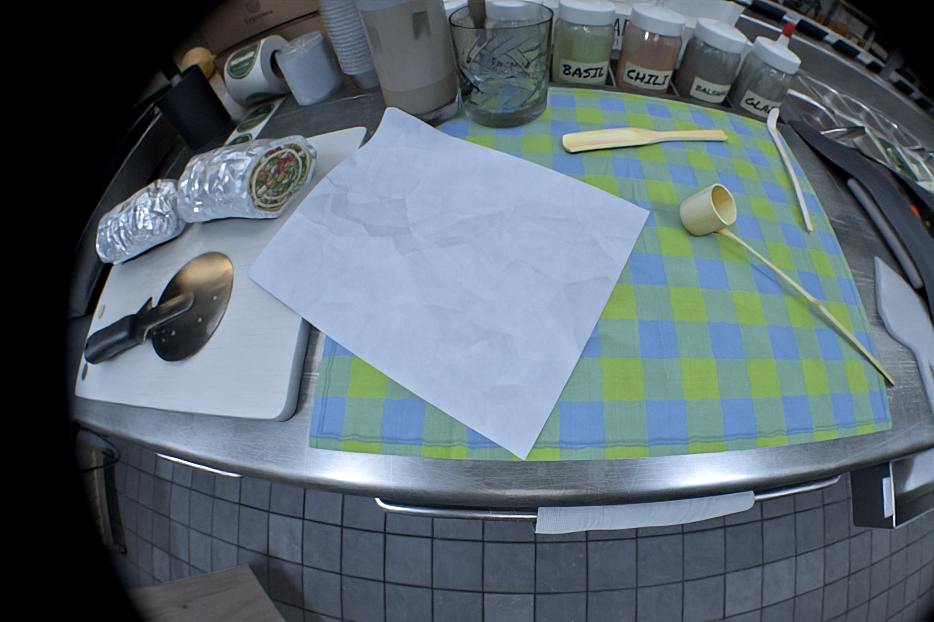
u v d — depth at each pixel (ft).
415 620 2.634
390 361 0.611
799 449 0.578
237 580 2.340
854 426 0.590
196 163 0.558
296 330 0.597
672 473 0.566
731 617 2.646
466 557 2.872
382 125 0.788
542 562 2.878
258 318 0.604
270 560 2.704
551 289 0.672
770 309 0.680
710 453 0.578
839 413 0.600
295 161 0.661
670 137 0.844
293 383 0.576
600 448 0.576
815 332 0.665
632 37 1.028
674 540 2.945
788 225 0.775
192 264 0.636
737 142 0.890
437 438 0.575
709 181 0.809
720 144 0.876
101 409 0.541
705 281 0.696
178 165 0.899
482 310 0.654
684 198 0.779
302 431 0.572
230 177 0.549
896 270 0.765
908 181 0.942
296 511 2.916
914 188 0.912
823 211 0.812
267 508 2.896
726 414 0.599
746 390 0.615
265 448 0.555
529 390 0.604
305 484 0.551
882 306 0.690
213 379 0.555
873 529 2.857
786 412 0.600
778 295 0.694
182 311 0.582
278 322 0.602
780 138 0.930
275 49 0.830
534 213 0.738
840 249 0.762
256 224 0.694
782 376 0.627
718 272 0.706
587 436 0.583
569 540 2.952
